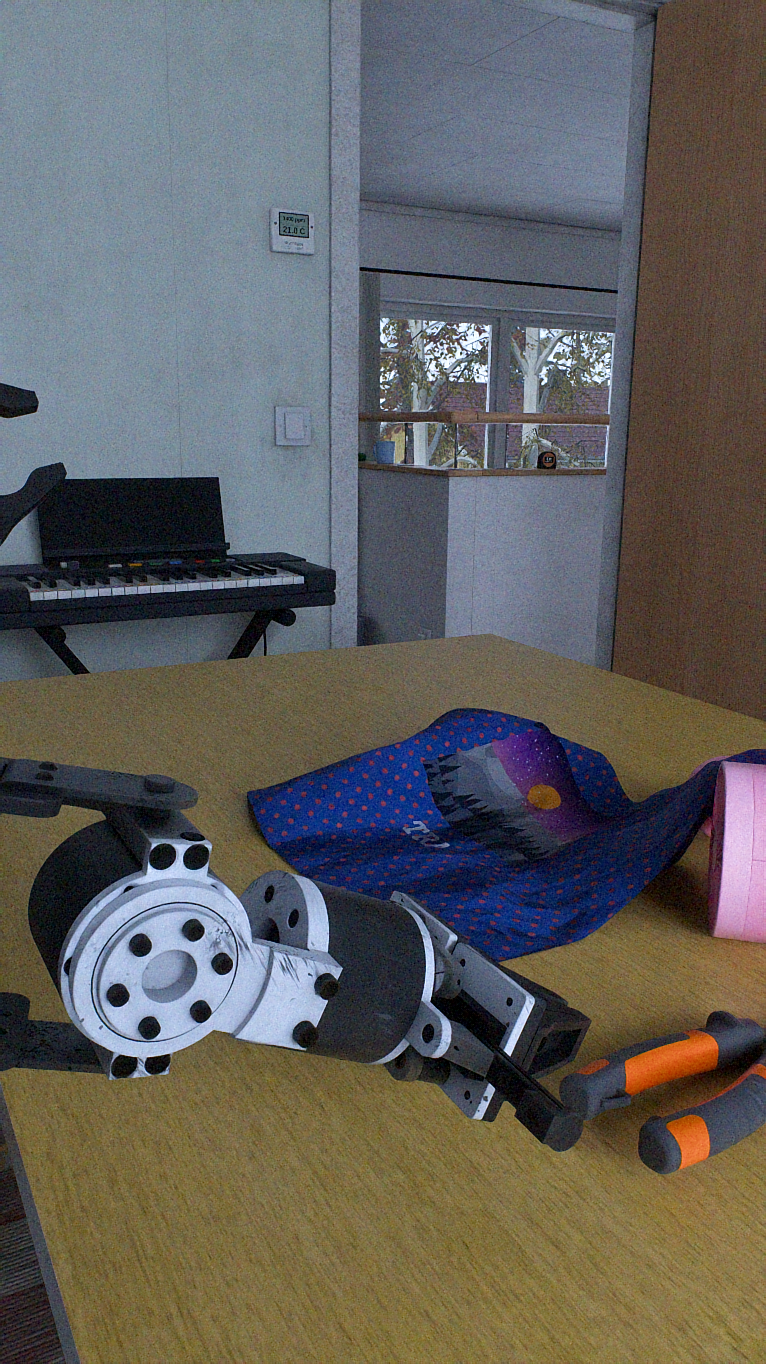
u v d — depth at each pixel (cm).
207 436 224.4
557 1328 36.1
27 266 200.5
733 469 242.2
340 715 111.4
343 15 216.9
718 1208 41.8
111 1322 36.1
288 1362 34.7
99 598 183.4
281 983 30.8
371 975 33.6
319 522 241.2
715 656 253.3
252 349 224.8
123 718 109.2
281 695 119.2
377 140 535.9
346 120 222.0
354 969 33.2
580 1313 36.7
